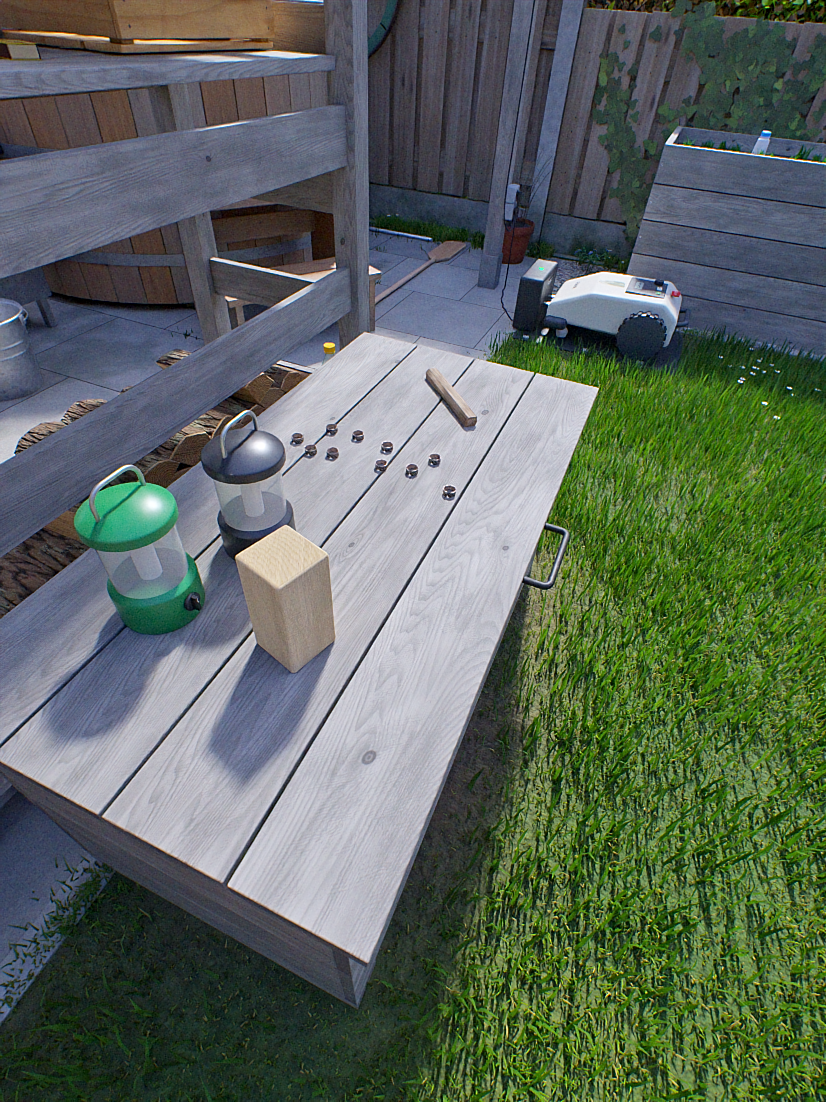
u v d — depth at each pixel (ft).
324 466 2.852
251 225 7.692
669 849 3.234
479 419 3.269
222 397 3.381
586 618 4.300
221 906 2.183
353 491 2.718
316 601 1.831
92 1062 2.459
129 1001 2.614
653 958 2.835
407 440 3.084
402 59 10.216
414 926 2.891
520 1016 2.654
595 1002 2.708
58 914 2.822
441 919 2.773
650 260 8.572
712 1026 2.668
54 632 2.030
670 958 2.854
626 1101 2.465
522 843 3.212
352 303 4.478
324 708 1.872
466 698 1.930
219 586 2.233
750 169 7.456
